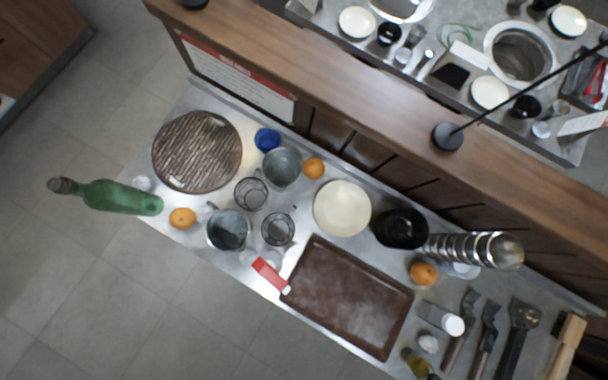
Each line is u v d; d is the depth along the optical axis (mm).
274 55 509
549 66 1043
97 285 1461
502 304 677
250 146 730
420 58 1007
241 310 1473
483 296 679
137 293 1463
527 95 937
